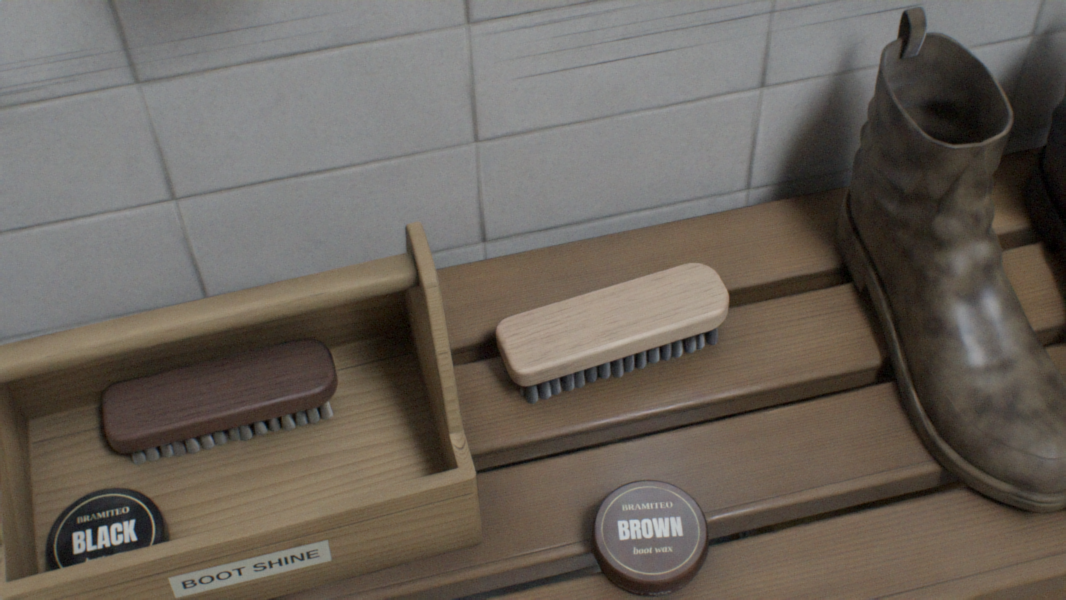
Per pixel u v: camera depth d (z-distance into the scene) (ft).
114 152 3.199
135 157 3.225
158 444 3.215
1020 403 3.168
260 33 3.048
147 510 3.120
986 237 3.225
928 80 3.377
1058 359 3.454
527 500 3.246
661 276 3.441
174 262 3.511
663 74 3.426
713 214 3.761
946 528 3.181
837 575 3.116
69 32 2.928
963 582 3.100
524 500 3.246
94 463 3.291
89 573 2.844
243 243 3.522
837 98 3.639
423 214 3.597
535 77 3.334
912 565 3.127
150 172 3.270
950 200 3.161
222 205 3.405
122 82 3.058
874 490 3.278
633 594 3.098
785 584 3.106
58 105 3.064
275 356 3.295
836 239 3.699
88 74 3.020
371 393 3.394
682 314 3.370
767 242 3.697
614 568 3.050
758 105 3.596
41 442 3.329
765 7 3.340
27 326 3.559
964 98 3.310
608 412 3.387
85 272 3.464
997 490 3.164
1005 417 3.158
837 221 3.736
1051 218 3.605
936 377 3.257
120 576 2.876
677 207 3.817
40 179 3.207
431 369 3.098
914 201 3.244
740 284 3.618
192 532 3.176
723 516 3.214
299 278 2.850
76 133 3.132
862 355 3.473
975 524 3.186
